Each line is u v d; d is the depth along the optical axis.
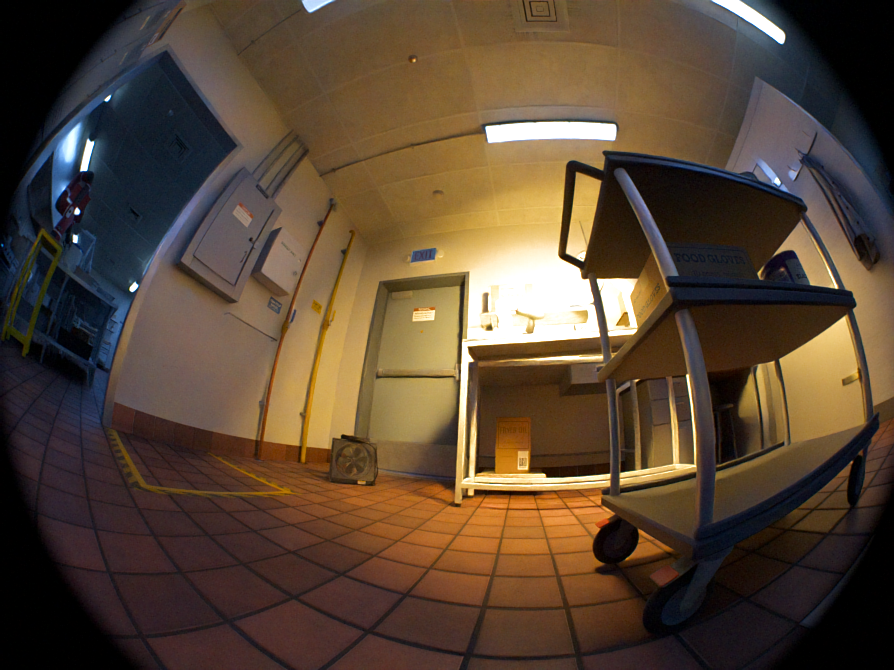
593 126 1.679
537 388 2.278
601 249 0.671
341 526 0.713
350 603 0.295
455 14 0.968
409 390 2.741
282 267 1.858
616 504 0.449
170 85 0.733
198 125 1.361
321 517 0.757
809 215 0.509
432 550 0.623
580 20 0.858
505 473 1.650
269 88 1.328
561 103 1.610
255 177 1.576
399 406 2.694
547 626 0.245
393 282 3.108
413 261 3.113
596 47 1.043
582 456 1.953
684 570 0.169
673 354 0.459
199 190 1.097
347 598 0.309
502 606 0.328
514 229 3.045
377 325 3.014
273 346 1.921
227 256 1.348
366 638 0.205
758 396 1.218
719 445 1.244
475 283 2.852
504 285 2.469
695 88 0.989
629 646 0.137
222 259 1.310
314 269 2.449
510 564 0.528
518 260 2.852
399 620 0.271
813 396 0.601
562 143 1.987
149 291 0.856
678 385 1.447
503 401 2.303
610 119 1.631
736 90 0.734
